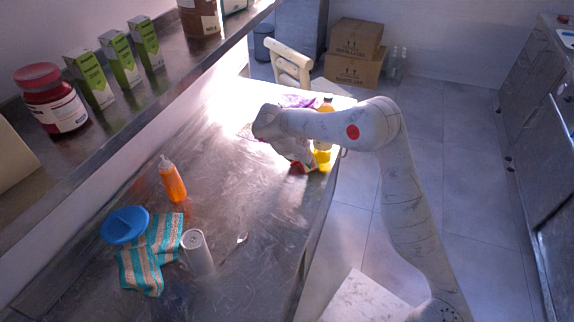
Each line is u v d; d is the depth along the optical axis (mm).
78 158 555
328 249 1888
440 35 3046
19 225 468
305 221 1003
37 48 654
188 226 990
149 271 869
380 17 3124
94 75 621
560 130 1745
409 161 572
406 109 2928
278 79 2147
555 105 1860
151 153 1079
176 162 1188
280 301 823
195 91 1241
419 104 2987
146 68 782
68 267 831
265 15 1122
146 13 909
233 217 1014
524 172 2019
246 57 1600
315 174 1151
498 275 1769
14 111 628
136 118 643
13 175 503
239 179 1134
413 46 3202
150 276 854
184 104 1192
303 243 946
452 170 2360
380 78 3337
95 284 856
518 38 2840
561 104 1808
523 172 2031
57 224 799
